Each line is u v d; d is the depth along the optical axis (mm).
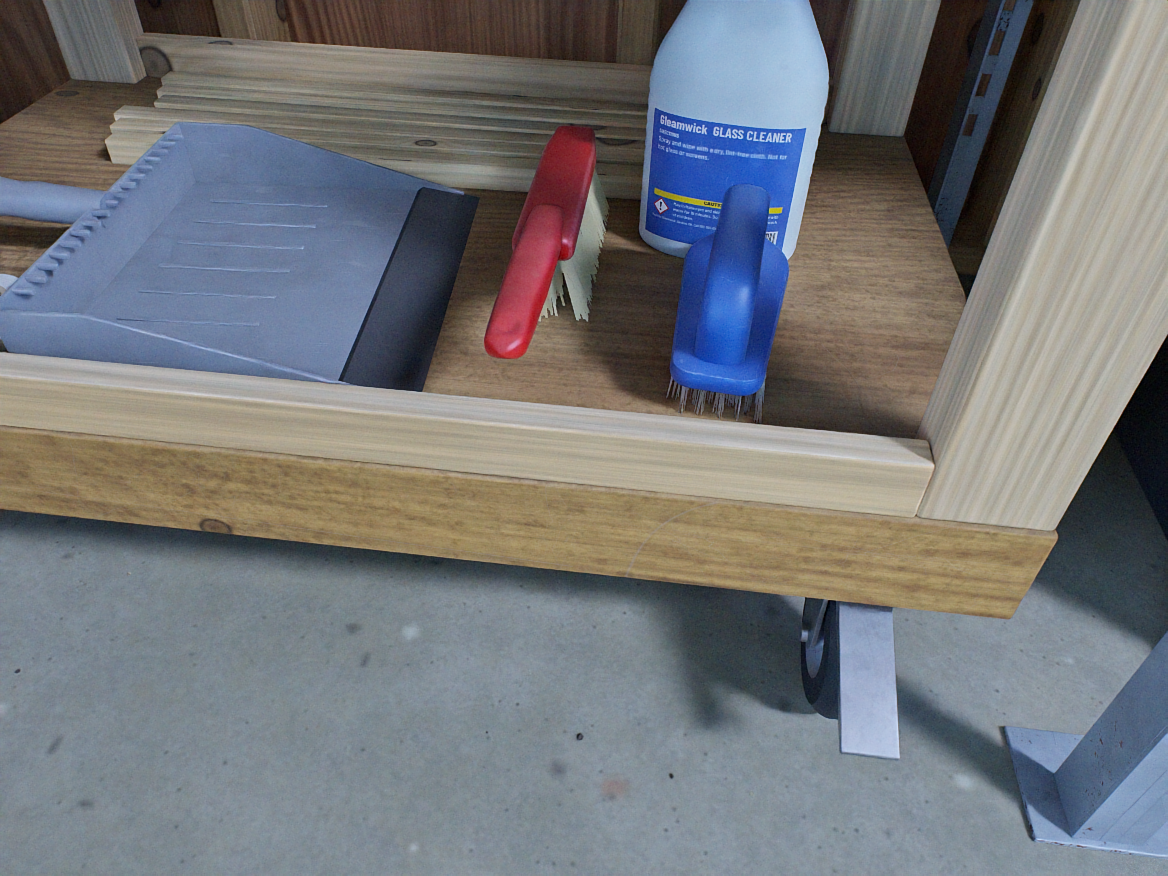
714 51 497
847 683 468
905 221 634
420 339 509
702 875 482
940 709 562
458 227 610
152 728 540
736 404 456
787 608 619
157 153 588
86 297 522
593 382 485
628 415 411
